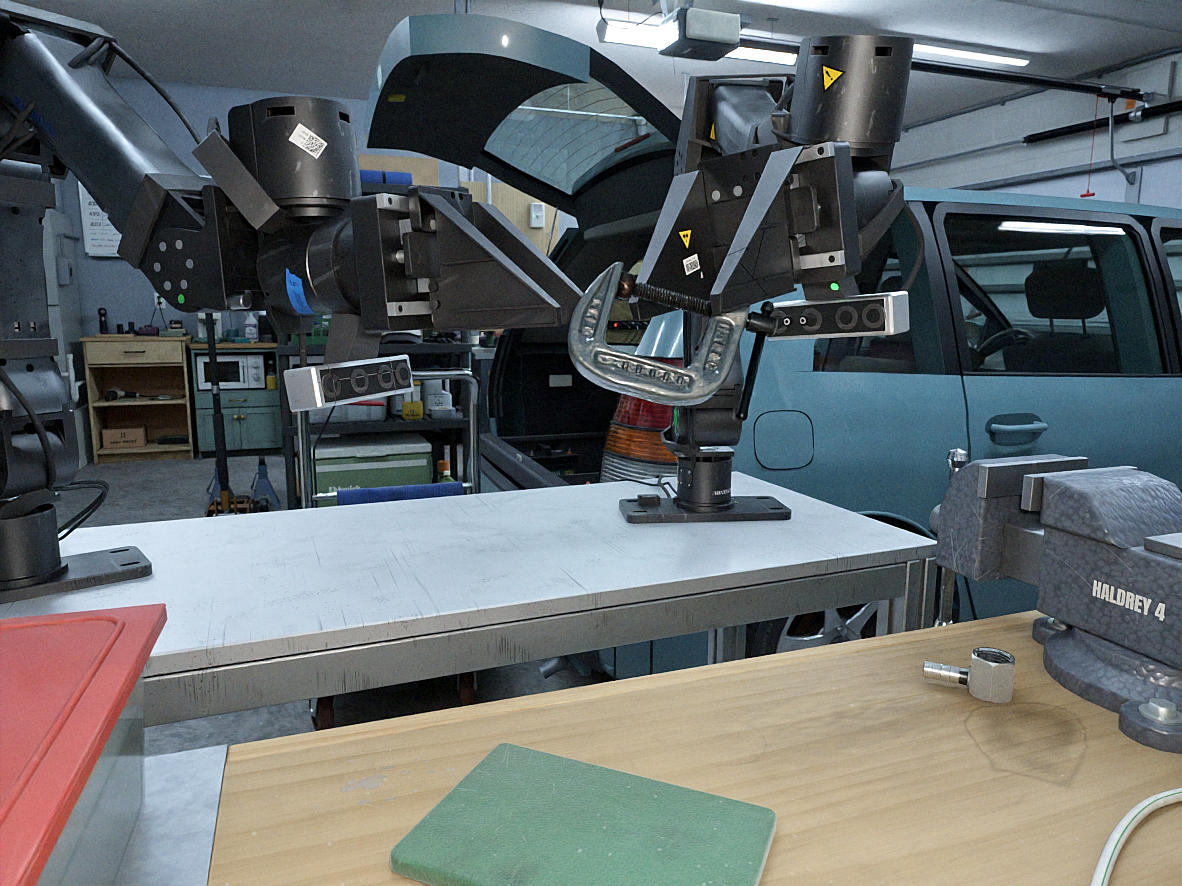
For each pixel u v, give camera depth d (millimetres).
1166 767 427
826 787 407
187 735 2137
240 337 6292
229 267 492
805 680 524
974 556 605
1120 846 357
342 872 344
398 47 1809
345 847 360
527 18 4516
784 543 804
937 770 423
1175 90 4984
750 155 435
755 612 738
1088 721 474
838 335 512
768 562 744
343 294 471
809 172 431
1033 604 2150
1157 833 373
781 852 359
